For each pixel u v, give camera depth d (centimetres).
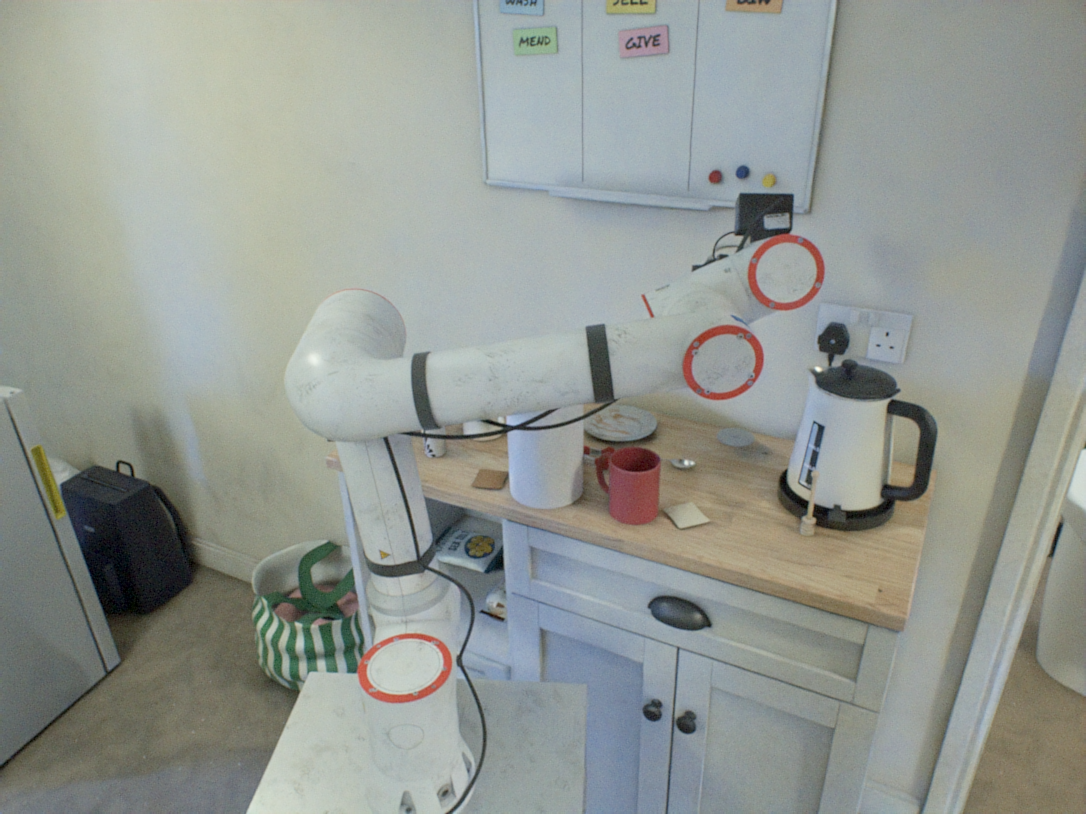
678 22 132.0
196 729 212.0
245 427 231.6
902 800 179.5
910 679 166.5
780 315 146.0
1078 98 113.5
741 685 129.9
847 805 130.5
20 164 226.6
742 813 143.6
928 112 122.3
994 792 190.3
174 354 232.0
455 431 159.4
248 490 244.2
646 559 127.9
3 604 195.8
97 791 196.6
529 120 151.1
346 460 100.8
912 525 129.0
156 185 205.4
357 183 176.4
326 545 229.3
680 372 81.5
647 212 149.1
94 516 241.1
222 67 179.7
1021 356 130.9
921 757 173.6
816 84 126.8
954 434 141.0
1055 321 126.6
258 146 184.7
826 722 125.2
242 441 235.1
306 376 83.9
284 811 109.7
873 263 135.0
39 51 203.8
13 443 191.5
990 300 129.4
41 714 210.6
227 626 245.5
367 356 85.4
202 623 247.0
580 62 142.1
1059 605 213.6
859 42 122.5
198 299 217.0
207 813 190.5
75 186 219.9
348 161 175.0
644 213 149.4
